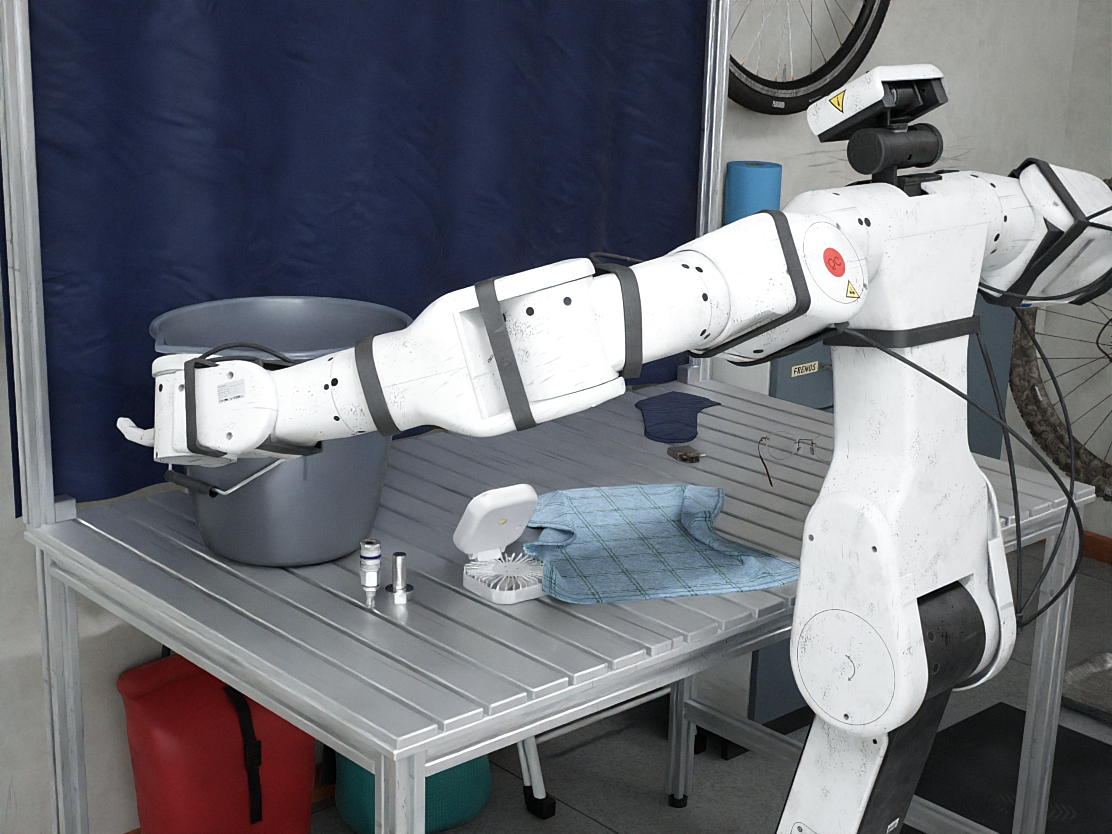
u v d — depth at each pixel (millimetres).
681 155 2792
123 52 2096
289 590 1924
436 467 2384
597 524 2165
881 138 1704
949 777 3225
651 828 3018
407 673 1718
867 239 1649
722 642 1897
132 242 2164
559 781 3176
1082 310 4345
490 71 2488
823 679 1805
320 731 1688
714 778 3206
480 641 1801
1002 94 4075
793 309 1518
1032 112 4180
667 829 3016
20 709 2633
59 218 2085
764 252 1514
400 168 2409
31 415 2058
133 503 2197
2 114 1971
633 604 1914
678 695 3046
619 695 1796
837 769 1882
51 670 2147
